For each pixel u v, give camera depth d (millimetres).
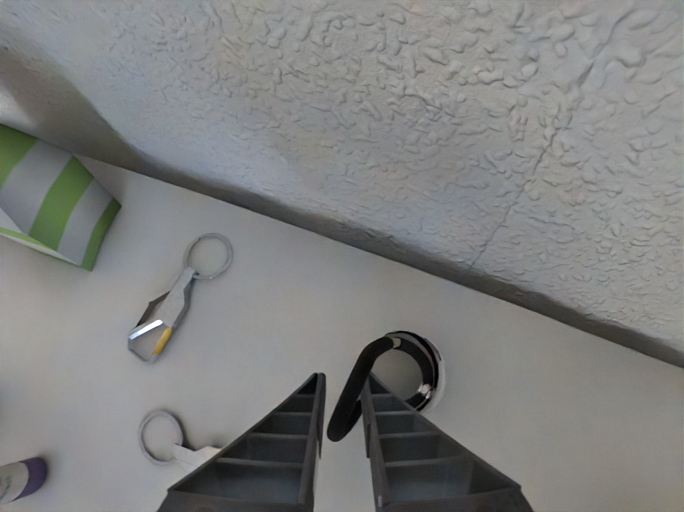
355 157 165
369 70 114
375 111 132
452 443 87
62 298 219
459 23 84
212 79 148
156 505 165
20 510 166
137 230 235
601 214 123
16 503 168
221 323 205
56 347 205
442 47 94
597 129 92
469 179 145
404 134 137
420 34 93
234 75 141
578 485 154
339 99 133
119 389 193
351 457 173
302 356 195
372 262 213
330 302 206
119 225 238
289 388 189
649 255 127
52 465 175
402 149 146
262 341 200
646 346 201
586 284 173
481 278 224
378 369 190
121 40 137
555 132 102
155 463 172
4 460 178
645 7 60
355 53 109
